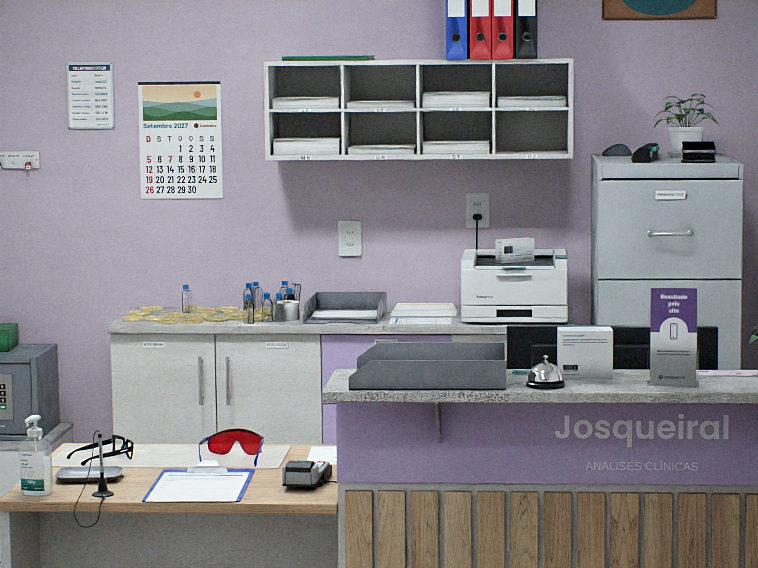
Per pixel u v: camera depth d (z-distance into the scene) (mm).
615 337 4537
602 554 4373
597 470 4351
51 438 6767
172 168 6906
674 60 6726
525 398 4144
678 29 6711
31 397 6711
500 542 4388
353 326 6476
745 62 6708
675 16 6698
